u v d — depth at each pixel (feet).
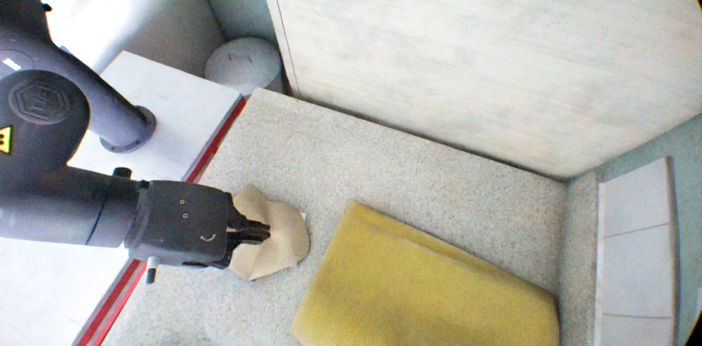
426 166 1.653
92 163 2.035
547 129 1.367
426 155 1.681
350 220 1.464
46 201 0.797
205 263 1.160
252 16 4.040
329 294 1.285
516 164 1.711
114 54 3.040
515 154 1.631
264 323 1.348
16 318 1.623
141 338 1.334
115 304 4.113
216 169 1.686
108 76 2.371
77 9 2.632
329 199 1.590
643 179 1.147
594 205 1.331
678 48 0.850
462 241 1.474
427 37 1.176
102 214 0.886
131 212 0.941
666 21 0.804
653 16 0.808
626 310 1.029
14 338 1.578
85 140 2.117
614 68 0.989
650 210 1.071
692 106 0.987
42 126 0.804
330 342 1.182
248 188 1.553
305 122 1.800
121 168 1.065
